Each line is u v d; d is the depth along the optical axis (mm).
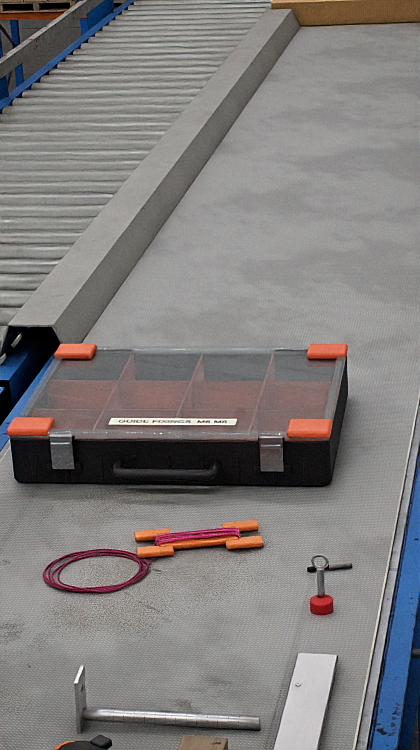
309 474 2134
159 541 2003
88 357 2404
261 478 2145
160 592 1916
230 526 2034
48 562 1997
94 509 2119
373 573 1929
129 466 2165
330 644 1793
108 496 2151
